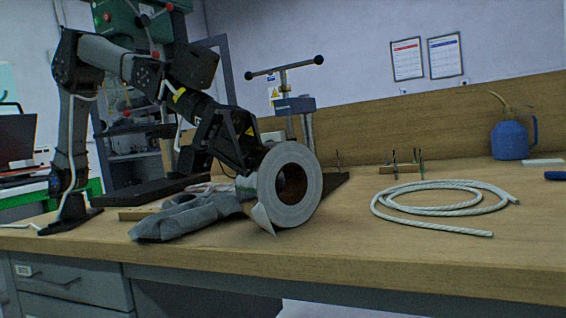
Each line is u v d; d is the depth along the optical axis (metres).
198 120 0.575
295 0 4.405
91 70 0.742
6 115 2.318
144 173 6.225
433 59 3.767
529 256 0.345
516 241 0.383
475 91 0.838
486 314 0.382
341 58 4.247
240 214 0.691
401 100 0.995
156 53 1.026
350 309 1.859
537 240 0.378
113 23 0.981
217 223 0.648
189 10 1.232
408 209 0.538
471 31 3.564
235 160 0.538
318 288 0.478
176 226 0.569
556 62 3.282
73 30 0.677
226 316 0.960
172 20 1.202
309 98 0.871
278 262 0.461
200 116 0.571
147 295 0.730
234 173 1.315
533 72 3.338
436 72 3.773
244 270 0.491
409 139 1.002
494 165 0.790
